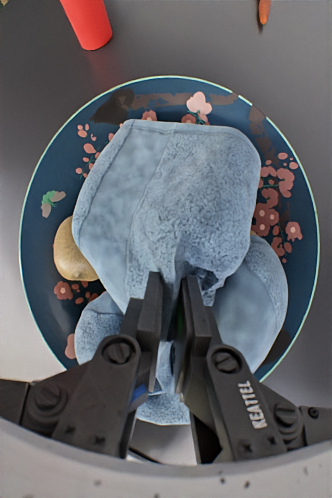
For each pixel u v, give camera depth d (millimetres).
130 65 221
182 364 58
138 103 145
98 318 115
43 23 238
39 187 143
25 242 140
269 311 86
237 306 90
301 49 206
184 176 98
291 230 138
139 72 220
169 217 80
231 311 91
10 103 234
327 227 201
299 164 126
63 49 230
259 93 210
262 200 155
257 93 210
